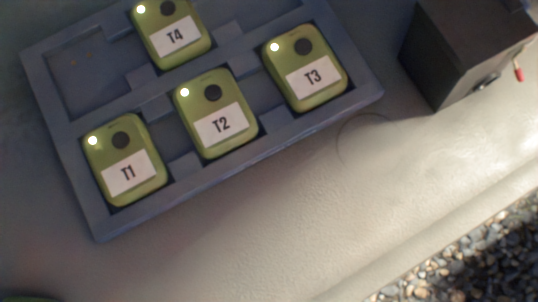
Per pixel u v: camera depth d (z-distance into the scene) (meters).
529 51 0.467
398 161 0.446
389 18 0.483
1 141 0.471
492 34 0.368
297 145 0.455
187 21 0.456
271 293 0.423
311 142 0.455
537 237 1.138
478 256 1.139
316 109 0.439
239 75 0.452
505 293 1.118
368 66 0.447
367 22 0.483
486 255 1.141
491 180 0.437
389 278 0.422
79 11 0.503
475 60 0.363
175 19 0.457
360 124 0.457
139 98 0.451
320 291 0.422
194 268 0.431
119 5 0.477
